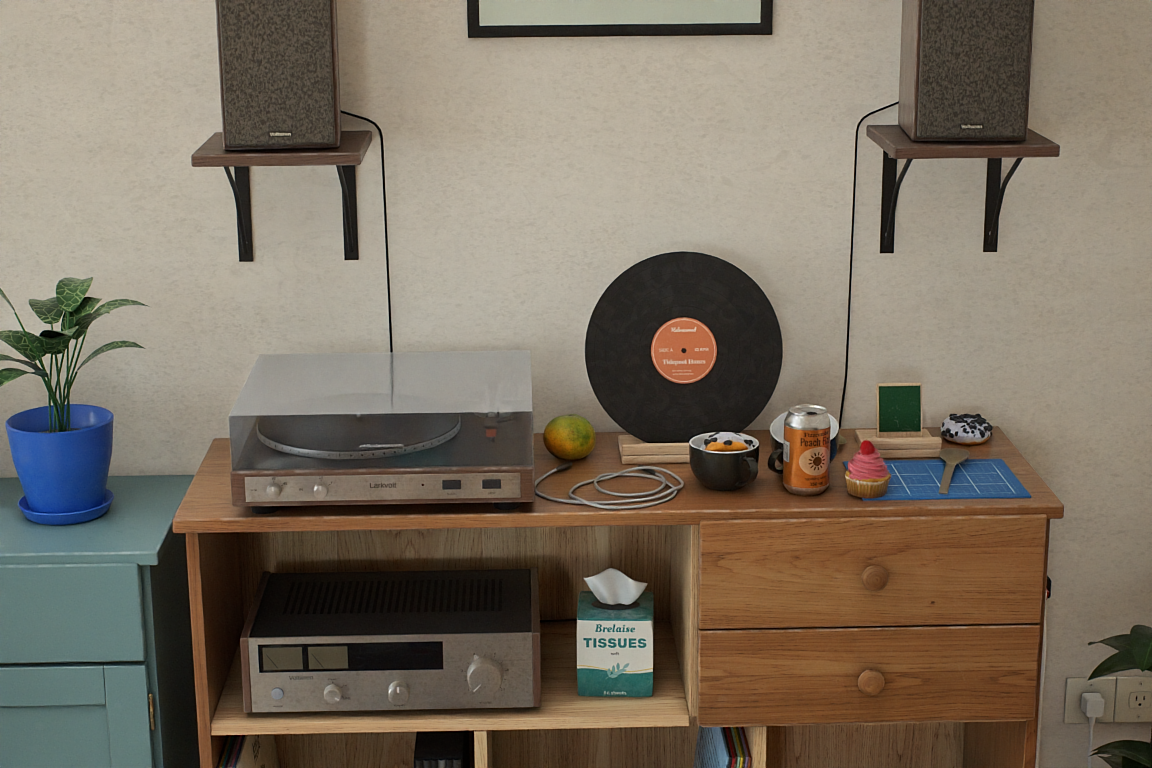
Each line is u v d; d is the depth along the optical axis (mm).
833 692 2816
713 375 2971
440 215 3037
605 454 2996
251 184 3015
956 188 3051
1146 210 3069
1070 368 3134
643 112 3004
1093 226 3073
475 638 2814
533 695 2841
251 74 2754
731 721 2824
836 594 2776
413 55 2971
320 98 2772
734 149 3024
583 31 2953
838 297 3091
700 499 2787
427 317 3080
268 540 3139
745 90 3000
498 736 3242
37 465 2843
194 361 3087
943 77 2790
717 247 3064
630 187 3035
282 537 3138
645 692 2902
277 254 3046
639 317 2968
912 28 2829
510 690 2837
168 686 2924
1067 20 2986
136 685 2818
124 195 3014
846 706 2823
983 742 3127
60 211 3018
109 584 2776
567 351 3101
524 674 2831
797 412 2787
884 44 2988
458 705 2841
